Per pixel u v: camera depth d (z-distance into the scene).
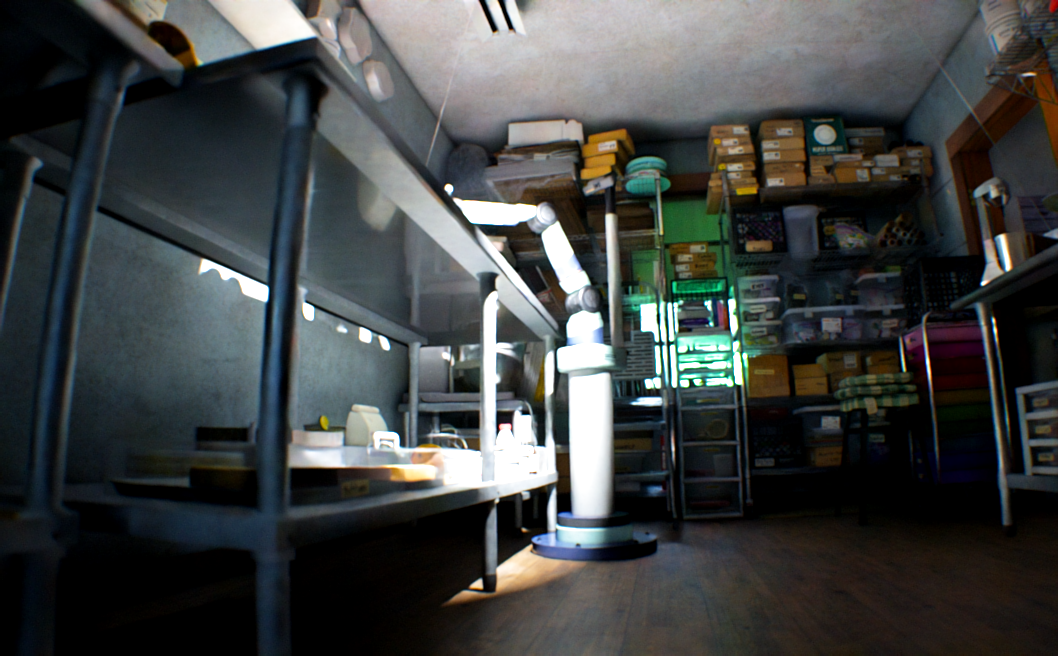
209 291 1.686
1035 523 2.046
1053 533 1.815
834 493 3.418
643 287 3.957
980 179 2.939
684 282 3.548
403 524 2.813
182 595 1.379
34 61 0.739
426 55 3.111
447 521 3.357
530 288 4.052
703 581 1.648
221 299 1.739
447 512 3.529
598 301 2.446
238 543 0.682
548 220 2.420
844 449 2.904
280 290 0.752
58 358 0.623
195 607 1.280
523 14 2.815
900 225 3.258
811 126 3.456
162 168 1.096
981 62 2.671
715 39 2.992
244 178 1.168
